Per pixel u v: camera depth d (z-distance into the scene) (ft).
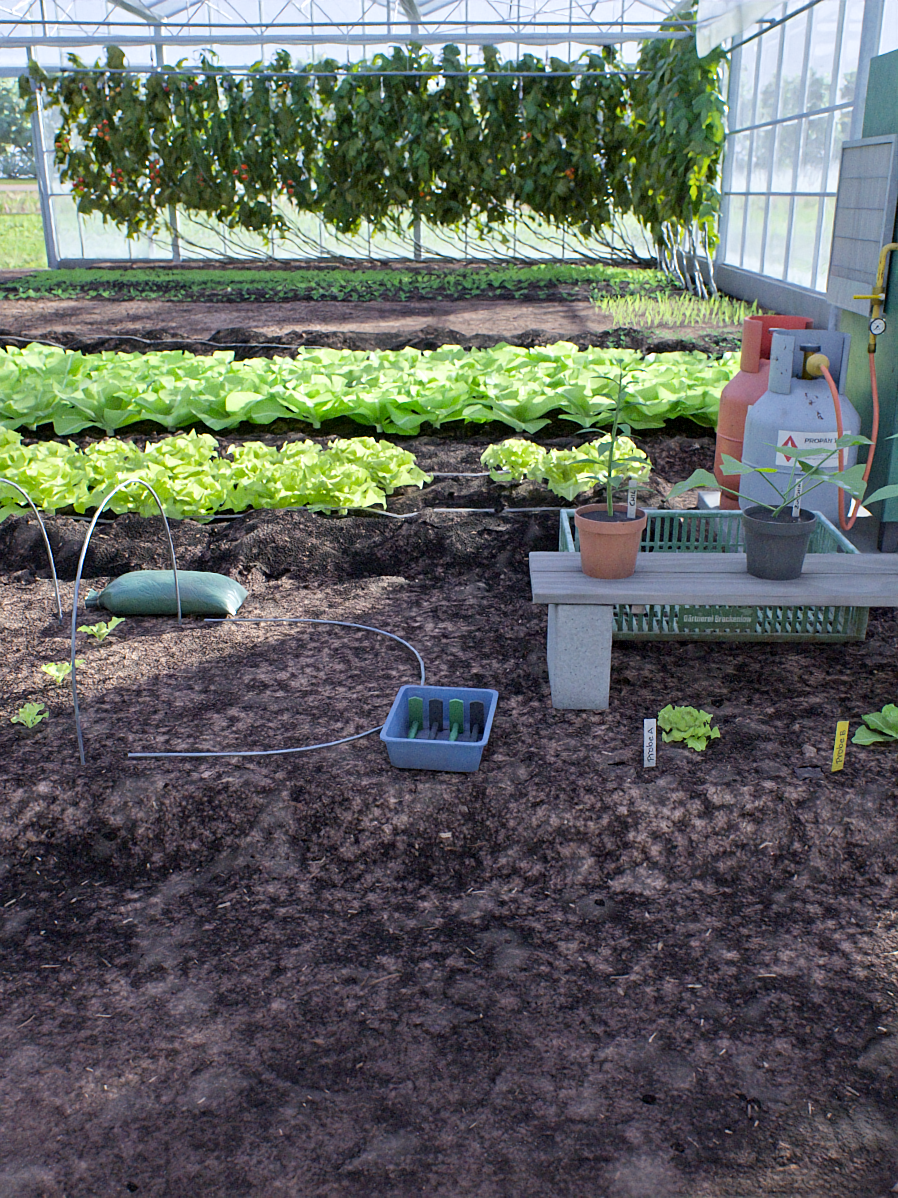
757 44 31.369
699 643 7.698
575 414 14.364
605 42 44.896
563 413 15.416
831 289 10.813
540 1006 4.680
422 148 45.309
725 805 5.698
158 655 7.444
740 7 33.253
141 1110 4.152
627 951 5.006
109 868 5.605
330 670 7.203
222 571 8.936
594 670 6.555
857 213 10.261
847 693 6.833
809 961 4.936
